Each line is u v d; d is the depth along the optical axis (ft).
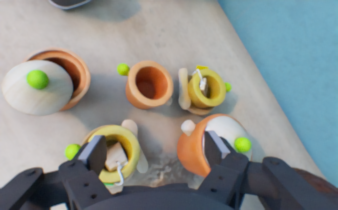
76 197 0.252
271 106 1.184
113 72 0.819
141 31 0.929
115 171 0.618
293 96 1.174
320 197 0.270
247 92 1.128
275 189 0.343
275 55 1.147
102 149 0.472
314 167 1.204
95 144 0.436
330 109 1.062
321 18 0.929
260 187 0.350
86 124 0.724
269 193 0.348
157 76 0.793
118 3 0.915
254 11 1.126
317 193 0.277
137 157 0.647
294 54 1.068
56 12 0.783
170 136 0.854
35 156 0.635
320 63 1.000
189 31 1.059
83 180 0.285
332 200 0.741
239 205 0.337
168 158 0.825
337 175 1.211
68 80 0.575
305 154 1.203
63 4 0.746
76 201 0.251
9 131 0.625
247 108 1.095
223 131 0.646
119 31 0.880
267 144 1.089
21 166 0.615
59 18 0.782
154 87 0.835
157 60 0.926
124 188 0.300
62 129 0.688
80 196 0.253
